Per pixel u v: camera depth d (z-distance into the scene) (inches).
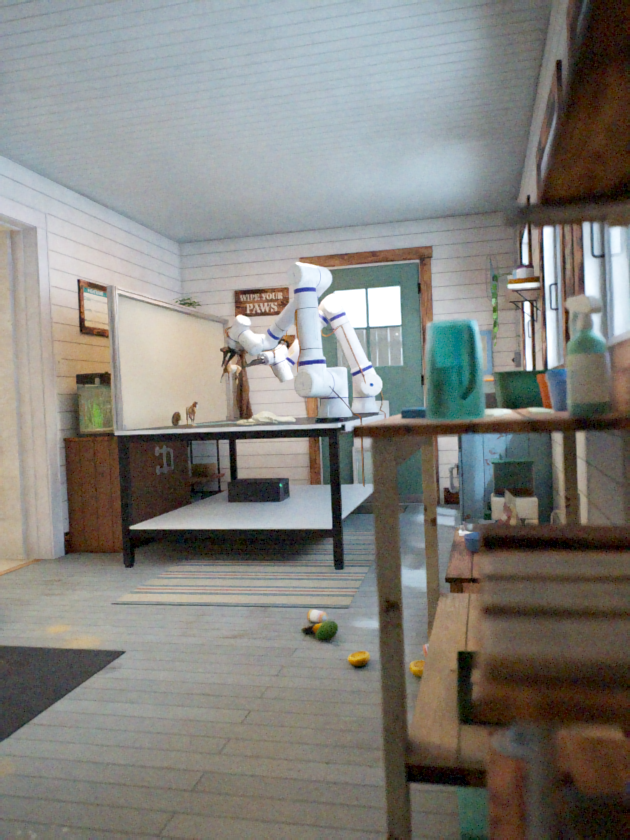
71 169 174.31
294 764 70.82
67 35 112.22
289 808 63.18
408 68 128.36
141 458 185.09
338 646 104.29
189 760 72.51
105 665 99.99
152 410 179.83
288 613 121.66
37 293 173.11
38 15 106.35
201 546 183.07
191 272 255.25
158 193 196.99
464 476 139.22
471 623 81.33
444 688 63.57
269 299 248.22
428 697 61.81
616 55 17.36
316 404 245.53
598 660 19.80
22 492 175.11
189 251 255.15
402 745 52.19
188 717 82.56
